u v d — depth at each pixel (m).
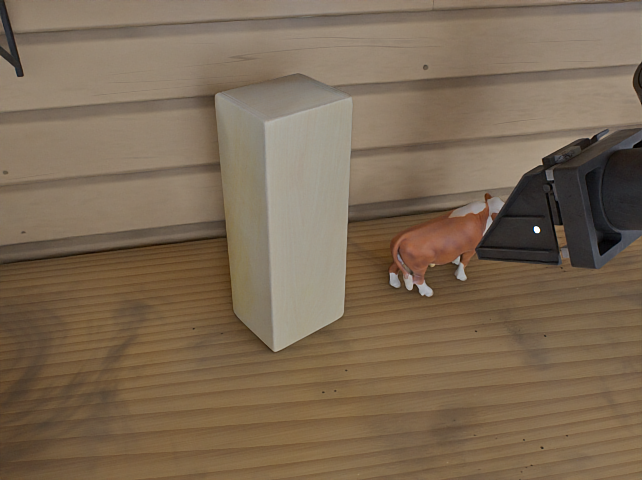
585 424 0.461
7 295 0.578
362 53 0.593
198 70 0.565
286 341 0.520
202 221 0.651
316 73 0.591
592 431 0.456
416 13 0.587
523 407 0.474
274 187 0.433
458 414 0.468
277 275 0.476
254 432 0.453
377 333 0.541
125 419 0.461
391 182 0.682
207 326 0.546
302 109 0.420
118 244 0.651
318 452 0.439
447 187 0.701
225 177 0.475
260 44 0.567
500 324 0.552
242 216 0.476
